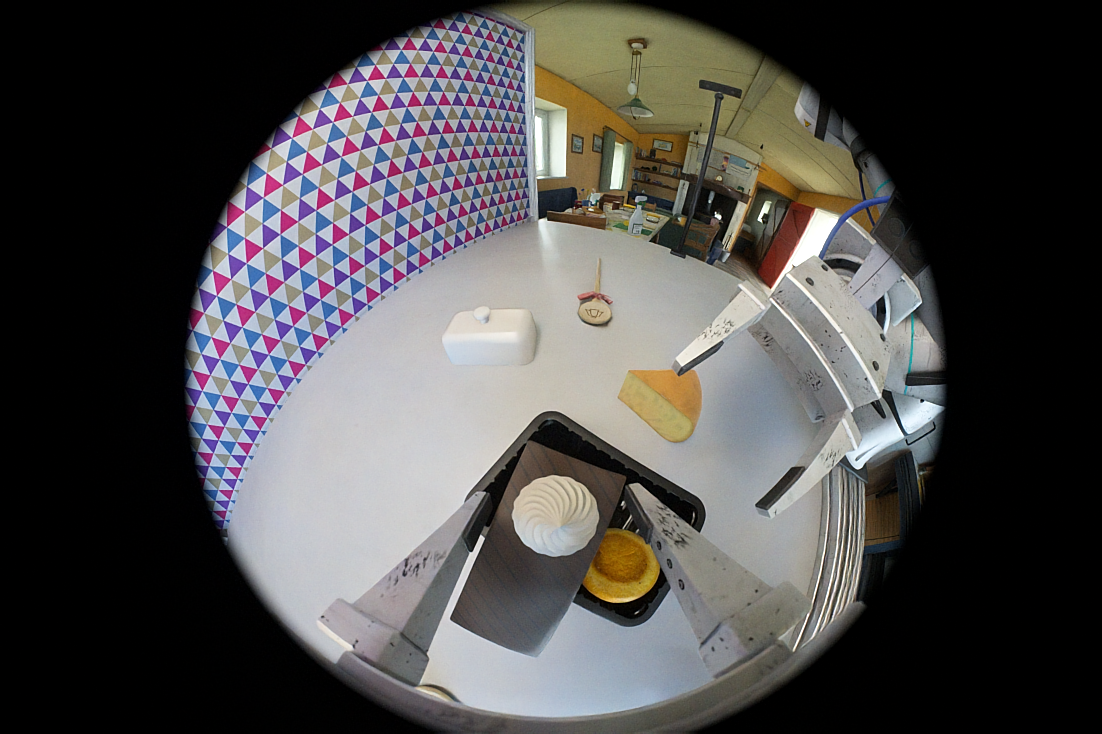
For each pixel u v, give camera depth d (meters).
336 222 0.206
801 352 0.076
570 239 0.621
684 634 0.087
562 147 1.455
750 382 0.285
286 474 0.135
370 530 0.141
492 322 0.271
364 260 0.324
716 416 0.248
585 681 0.060
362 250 0.305
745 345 0.341
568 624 0.110
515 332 0.260
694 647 0.072
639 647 0.086
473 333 0.259
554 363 0.297
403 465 0.198
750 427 0.235
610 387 0.275
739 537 0.149
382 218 0.305
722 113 0.799
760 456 0.207
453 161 0.357
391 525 0.152
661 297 0.416
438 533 0.054
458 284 0.439
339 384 0.261
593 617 0.115
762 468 0.197
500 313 0.283
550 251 0.547
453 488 0.191
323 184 0.123
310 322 0.251
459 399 0.258
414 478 0.191
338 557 0.101
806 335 0.070
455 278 0.459
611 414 0.252
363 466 0.187
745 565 0.125
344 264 0.279
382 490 0.175
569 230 0.693
